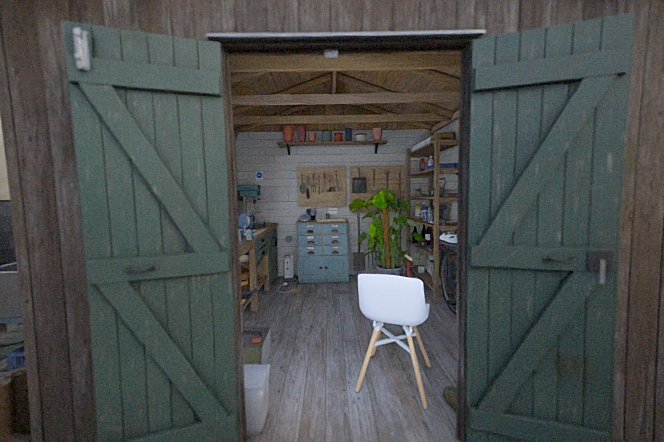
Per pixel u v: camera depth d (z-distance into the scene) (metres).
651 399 1.519
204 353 1.392
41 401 1.476
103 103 1.193
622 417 1.525
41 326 1.441
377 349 2.457
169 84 1.253
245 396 1.582
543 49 1.271
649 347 1.498
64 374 1.462
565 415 1.363
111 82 1.194
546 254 1.307
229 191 1.404
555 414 1.373
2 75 1.349
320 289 4.001
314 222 4.167
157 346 1.311
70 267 1.421
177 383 1.347
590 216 1.274
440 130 4.185
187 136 1.308
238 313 1.502
